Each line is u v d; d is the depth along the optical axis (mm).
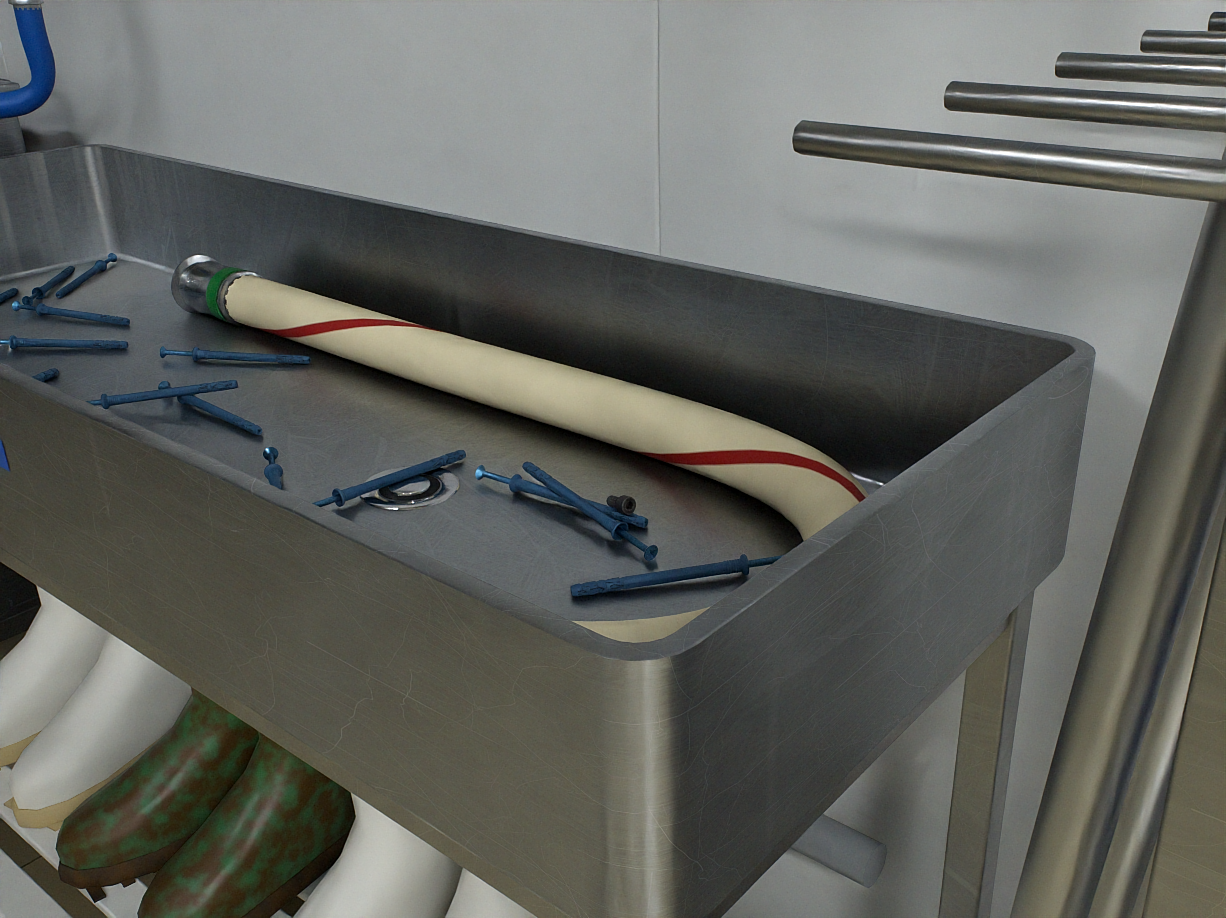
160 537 669
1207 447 333
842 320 860
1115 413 796
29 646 1467
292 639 607
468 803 548
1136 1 707
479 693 512
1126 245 756
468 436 987
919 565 607
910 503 578
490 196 1115
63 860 1256
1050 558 772
